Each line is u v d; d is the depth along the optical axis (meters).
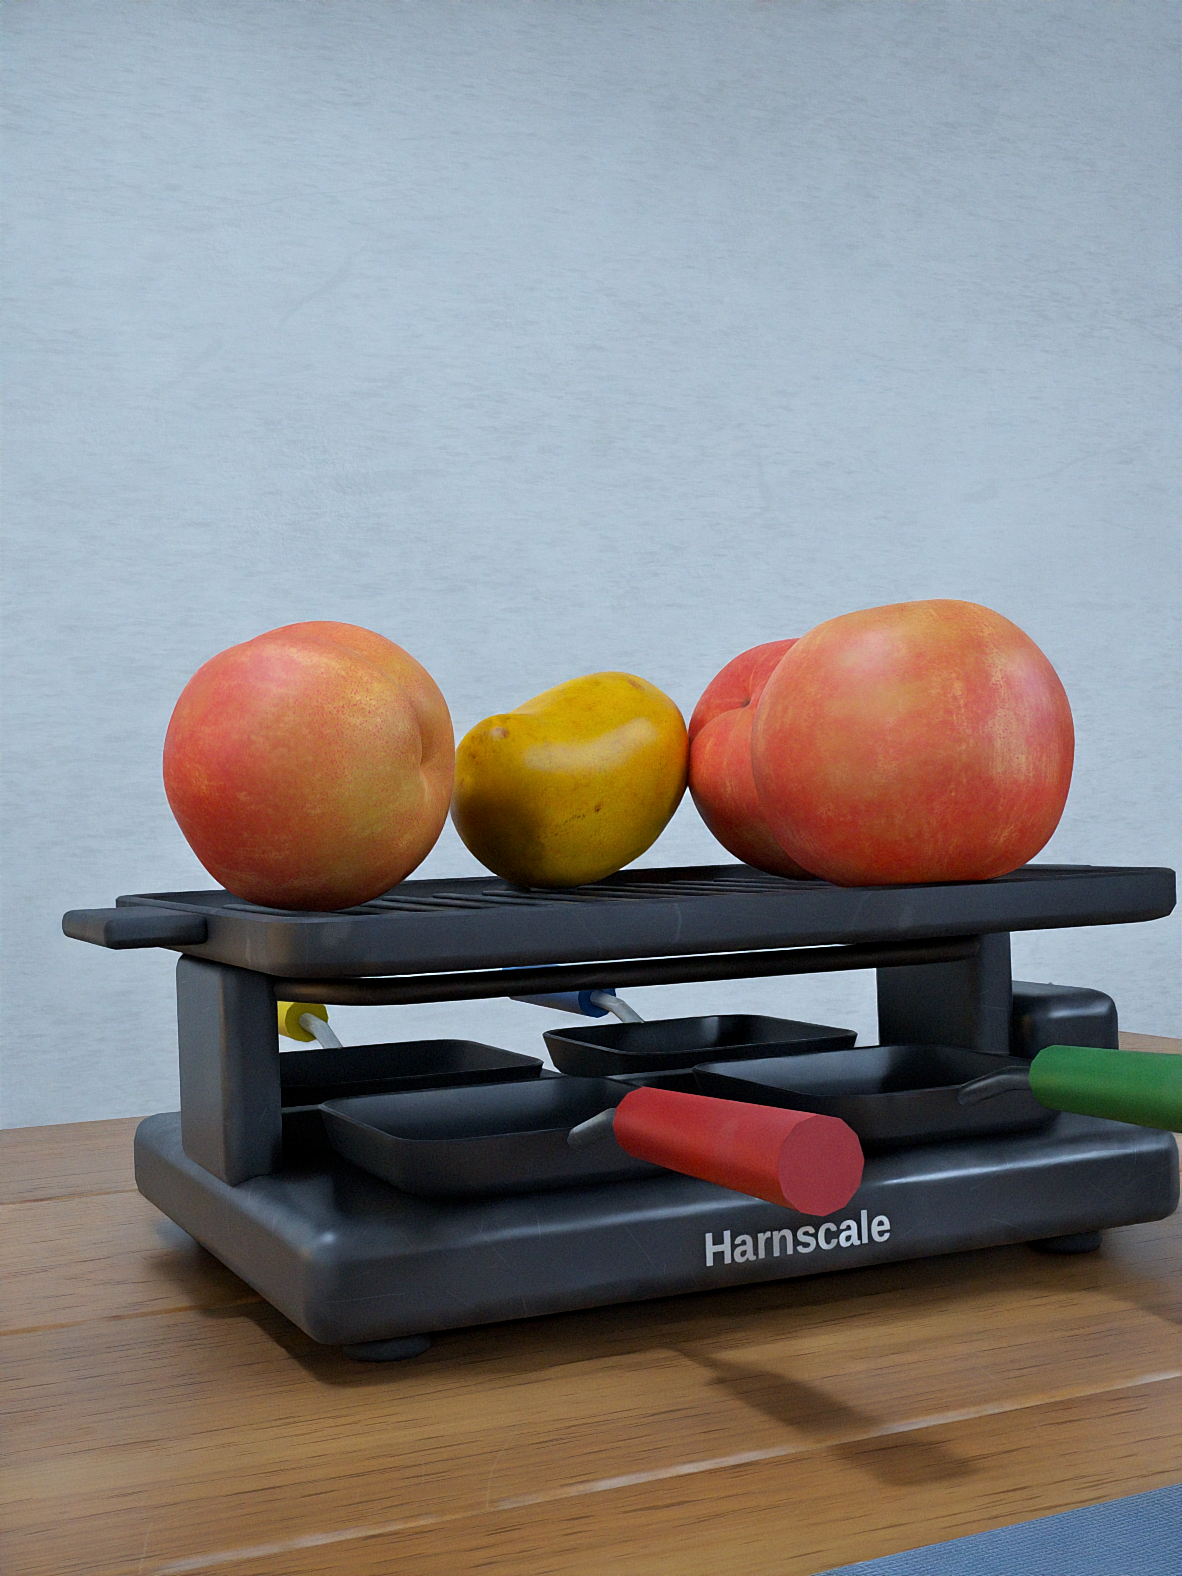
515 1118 0.541
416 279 1.382
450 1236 0.442
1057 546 1.609
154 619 1.300
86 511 1.283
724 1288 0.509
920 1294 0.495
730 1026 0.697
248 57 1.336
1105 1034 0.599
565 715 0.626
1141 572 1.645
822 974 1.506
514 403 1.411
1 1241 0.599
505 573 1.405
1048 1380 0.418
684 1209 0.466
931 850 0.475
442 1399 0.421
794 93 1.515
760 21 1.504
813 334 1.517
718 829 0.661
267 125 1.340
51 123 1.280
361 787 0.518
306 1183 0.487
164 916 0.488
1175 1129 0.426
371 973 0.431
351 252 1.363
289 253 1.344
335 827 0.519
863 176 1.540
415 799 0.533
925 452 1.557
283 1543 0.341
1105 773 1.624
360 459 1.362
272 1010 0.502
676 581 1.462
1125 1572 0.302
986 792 0.468
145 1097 1.290
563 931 0.447
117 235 1.296
